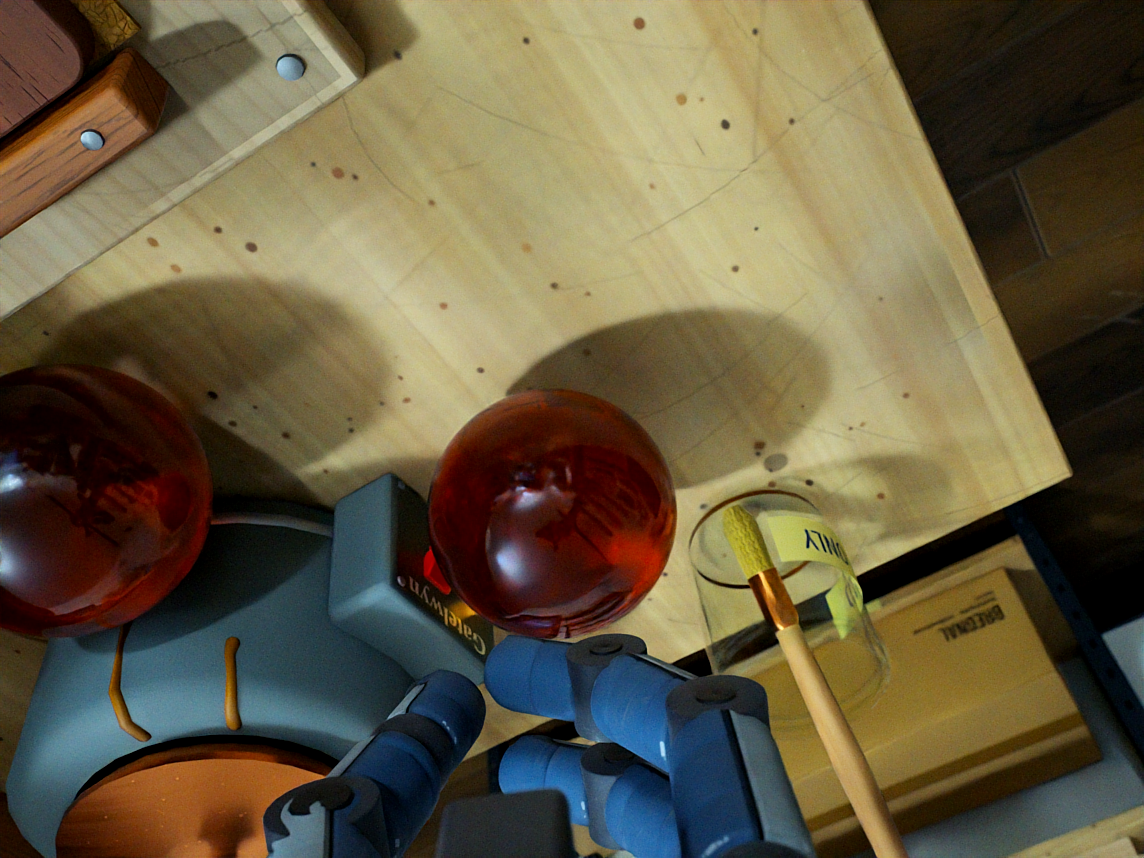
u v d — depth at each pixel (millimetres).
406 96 350
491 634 454
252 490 446
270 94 326
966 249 415
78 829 391
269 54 319
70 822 389
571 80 354
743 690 199
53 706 389
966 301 430
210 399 415
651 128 368
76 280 377
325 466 443
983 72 1341
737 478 476
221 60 318
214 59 318
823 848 1841
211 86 322
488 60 346
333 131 355
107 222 345
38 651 490
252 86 324
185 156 335
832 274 414
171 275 380
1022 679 1620
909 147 384
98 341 393
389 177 367
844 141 380
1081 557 1953
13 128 306
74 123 296
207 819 391
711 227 395
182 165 337
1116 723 1848
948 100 1358
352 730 397
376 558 414
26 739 392
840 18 352
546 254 393
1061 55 1340
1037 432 481
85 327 389
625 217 388
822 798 1741
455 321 406
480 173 370
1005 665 1645
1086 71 1358
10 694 505
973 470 491
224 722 384
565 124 363
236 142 334
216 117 328
